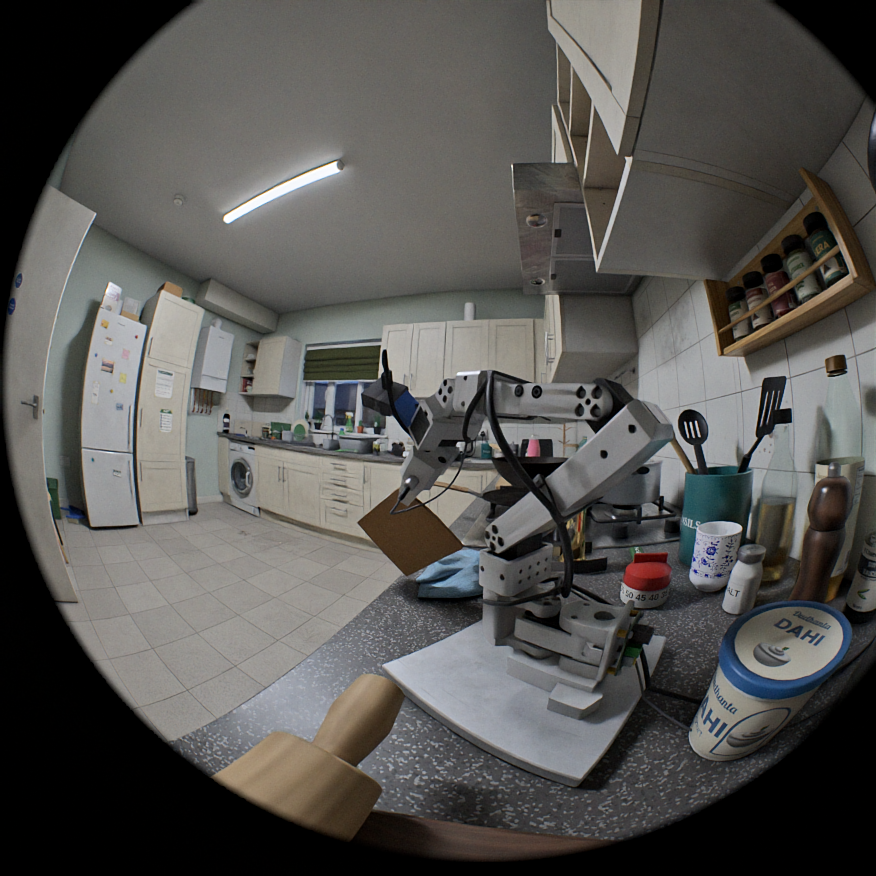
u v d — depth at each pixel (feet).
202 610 2.512
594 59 0.765
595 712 0.342
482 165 4.857
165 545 3.773
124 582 1.545
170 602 2.123
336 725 0.180
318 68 2.200
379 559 7.142
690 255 1.464
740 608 0.582
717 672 0.243
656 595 0.831
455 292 10.493
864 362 0.478
